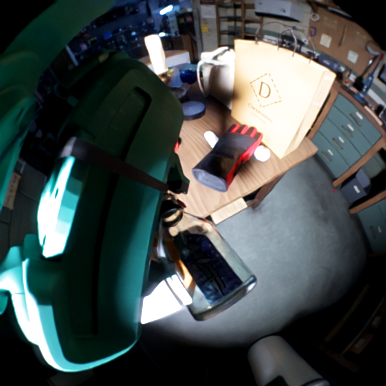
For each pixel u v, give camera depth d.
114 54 0.051
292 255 0.920
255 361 0.465
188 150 0.457
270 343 0.563
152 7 1.549
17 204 0.379
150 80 0.069
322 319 0.602
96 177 0.053
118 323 0.053
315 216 1.004
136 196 0.072
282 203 1.100
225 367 0.585
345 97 0.509
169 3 1.408
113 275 0.057
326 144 0.973
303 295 0.763
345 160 0.820
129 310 0.062
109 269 0.055
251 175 0.396
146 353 0.692
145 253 0.078
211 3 0.790
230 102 0.498
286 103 0.262
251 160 0.416
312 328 0.593
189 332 0.780
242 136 0.385
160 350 0.710
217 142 0.396
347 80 0.533
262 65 0.236
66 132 0.051
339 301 0.621
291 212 1.057
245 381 0.461
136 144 0.069
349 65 0.378
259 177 0.390
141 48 2.936
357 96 0.416
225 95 0.508
